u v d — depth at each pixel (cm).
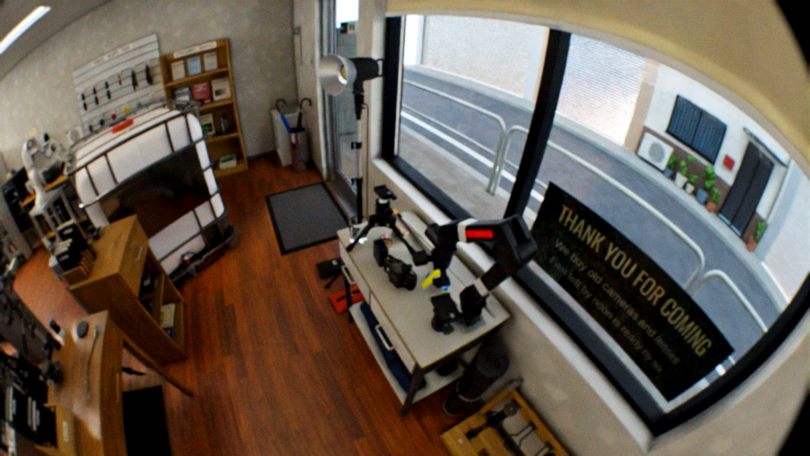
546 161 407.9
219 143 302.7
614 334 65.4
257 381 131.9
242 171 314.4
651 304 52.8
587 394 65.2
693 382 36.7
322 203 264.3
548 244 85.4
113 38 151.2
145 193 128.9
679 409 39.1
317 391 132.0
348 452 107.3
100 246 93.6
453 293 99.4
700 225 302.7
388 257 100.8
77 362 48.2
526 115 633.9
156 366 92.5
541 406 85.9
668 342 47.1
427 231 92.3
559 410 77.1
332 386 135.1
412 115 535.6
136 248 108.2
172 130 134.8
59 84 128.5
